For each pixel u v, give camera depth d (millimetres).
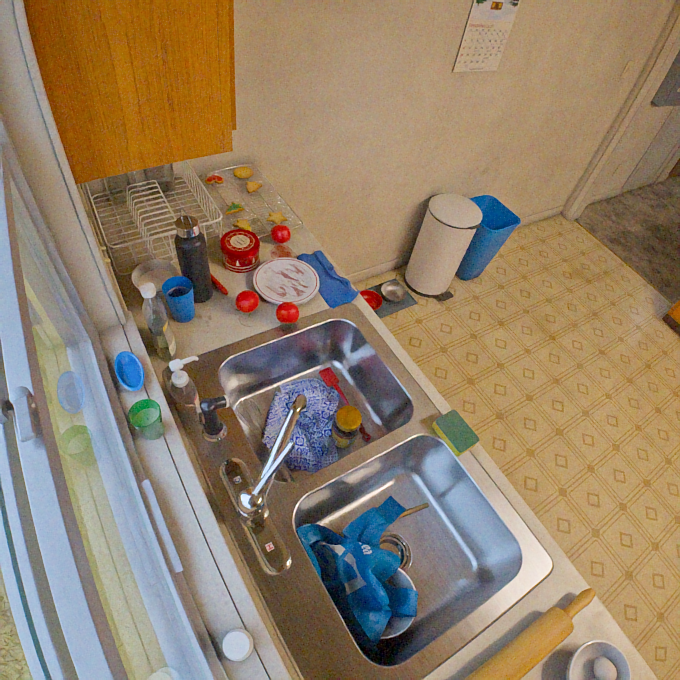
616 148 2826
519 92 2066
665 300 2905
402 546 1021
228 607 612
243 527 822
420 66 1659
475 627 765
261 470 824
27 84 496
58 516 261
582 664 733
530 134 2384
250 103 1428
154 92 661
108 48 576
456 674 715
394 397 1126
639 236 3372
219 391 1005
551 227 3243
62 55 549
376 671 703
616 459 2063
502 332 2492
